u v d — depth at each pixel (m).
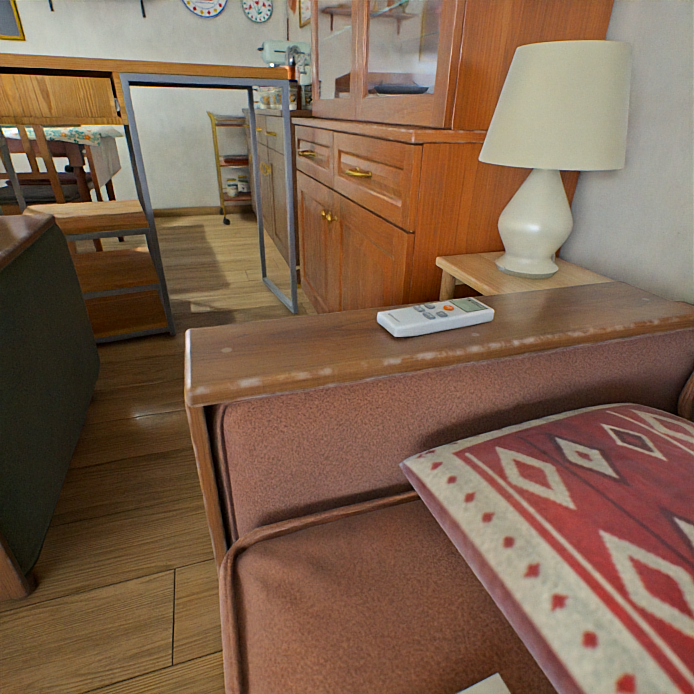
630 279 0.930
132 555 0.957
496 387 0.586
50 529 1.012
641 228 0.892
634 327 0.596
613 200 0.944
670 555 0.339
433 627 0.406
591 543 0.358
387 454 0.573
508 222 0.814
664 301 0.666
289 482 0.550
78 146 2.194
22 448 0.807
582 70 0.647
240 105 3.666
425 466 0.494
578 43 0.639
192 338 0.534
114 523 1.029
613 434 0.483
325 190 1.525
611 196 0.947
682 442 0.462
